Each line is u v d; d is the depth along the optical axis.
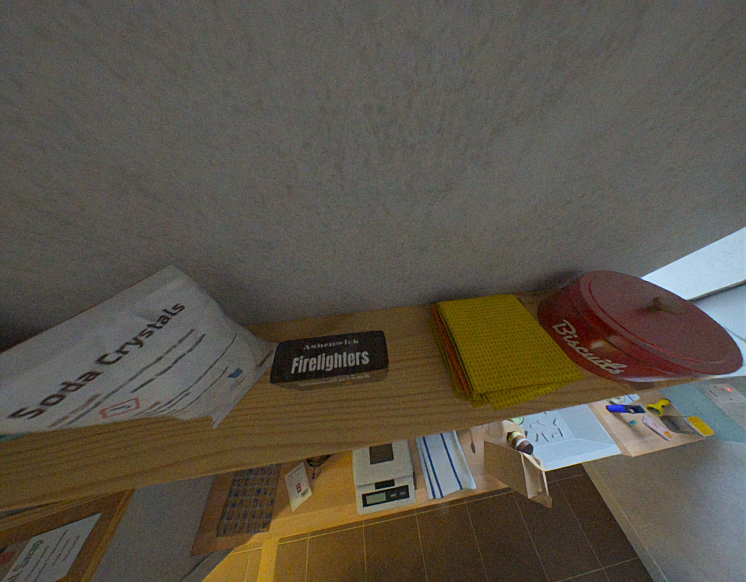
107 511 0.472
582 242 0.267
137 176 0.126
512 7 0.090
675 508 0.985
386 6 0.085
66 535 0.405
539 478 0.587
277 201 0.156
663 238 0.288
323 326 0.333
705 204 0.233
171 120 0.106
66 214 0.140
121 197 0.136
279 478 0.793
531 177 0.169
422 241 0.220
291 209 0.163
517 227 0.222
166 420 0.241
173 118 0.106
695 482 0.912
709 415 0.852
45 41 0.080
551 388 0.204
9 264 0.168
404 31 0.092
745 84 0.129
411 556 1.159
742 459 0.783
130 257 0.180
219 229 0.169
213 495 0.760
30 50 0.081
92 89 0.093
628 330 0.226
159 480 0.204
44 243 0.156
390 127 0.124
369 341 0.207
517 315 0.265
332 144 0.128
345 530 1.230
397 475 0.599
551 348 0.229
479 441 0.872
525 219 0.213
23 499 0.194
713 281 0.600
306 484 0.774
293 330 0.328
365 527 1.238
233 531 0.694
